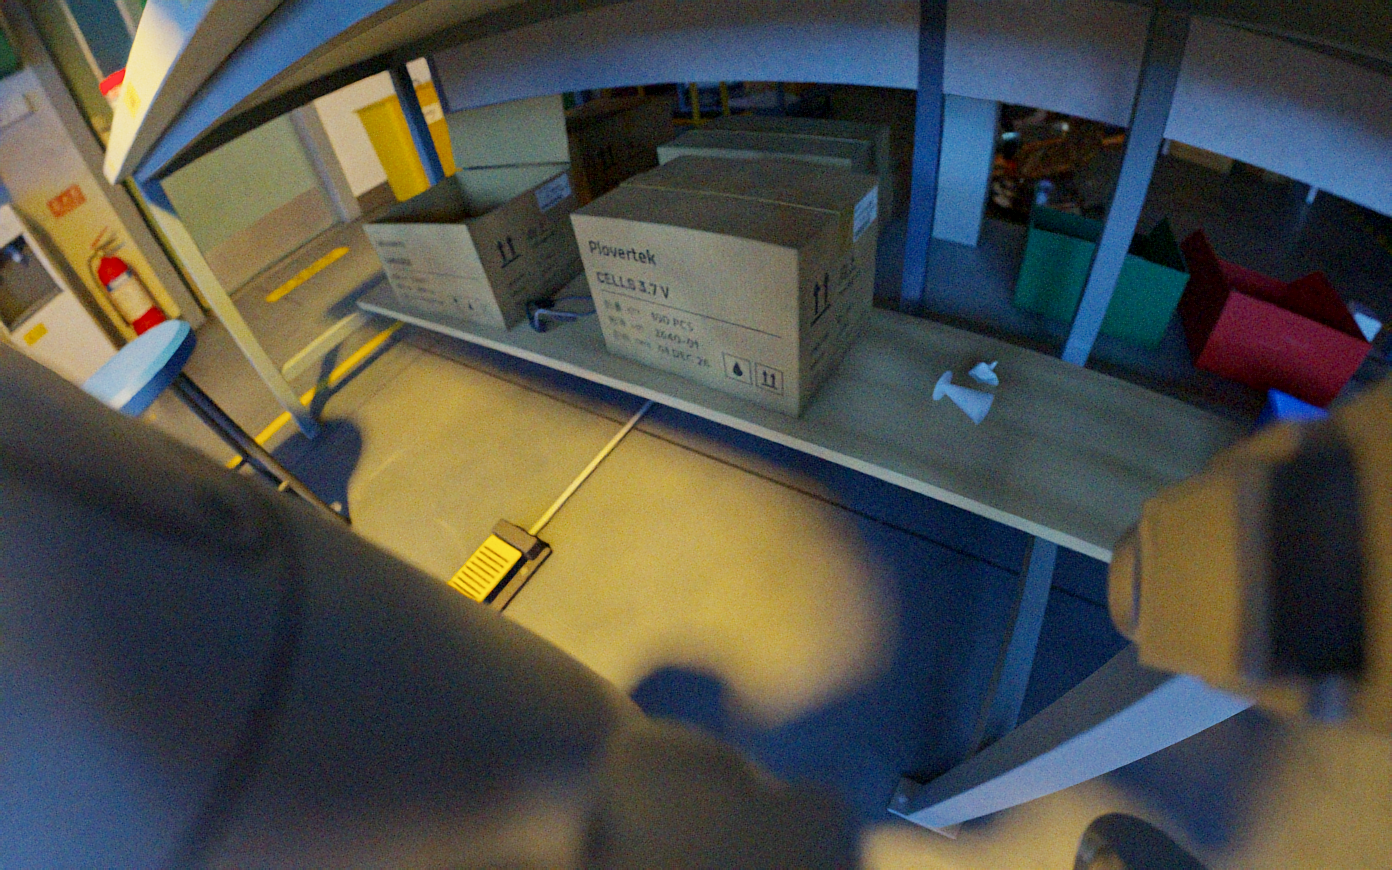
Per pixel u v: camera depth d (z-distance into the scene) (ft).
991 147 2.987
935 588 2.299
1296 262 3.868
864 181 2.044
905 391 2.266
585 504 2.942
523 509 2.978
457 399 3.799
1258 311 1.969
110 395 1.635
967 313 2.986
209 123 0.947
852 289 2.221
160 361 1.786
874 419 2.177
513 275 2.951
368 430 3.733
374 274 6.005
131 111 0.837
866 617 2.266
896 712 1.955
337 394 4.181
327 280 6.318
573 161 4.112
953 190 3.359
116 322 5.354
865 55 2.161
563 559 2.711
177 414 4.682
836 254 1.937
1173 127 1.556
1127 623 0.225
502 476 3.181
